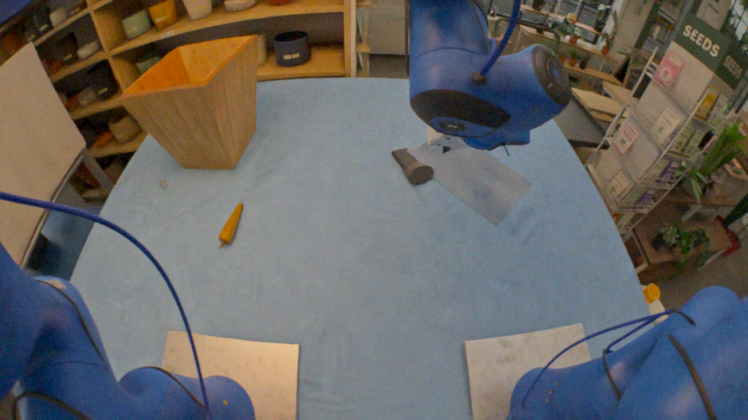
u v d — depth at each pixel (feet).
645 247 3.777
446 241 2.123
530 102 0.819
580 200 2.482
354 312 1.773
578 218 2.342
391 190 2.384
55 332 0.360
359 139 2.750
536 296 1.880
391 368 1.576
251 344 1.550
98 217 0.510
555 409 1.052
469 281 1.939
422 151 2.687
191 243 1.967
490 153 2.762
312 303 1.787
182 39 3.801
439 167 2.575
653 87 2.155
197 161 2.324
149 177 2.354
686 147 2.040
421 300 1.844
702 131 1.881
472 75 0.785
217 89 1.725
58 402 0.272
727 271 5.109
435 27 0.842
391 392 1.489
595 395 0.829
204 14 2.949
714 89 1.422
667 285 4.880
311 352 1.600
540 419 1.114
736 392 0.242
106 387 0.441
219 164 2.365
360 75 4.344
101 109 3.393
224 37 3.977
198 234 2.019
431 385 1.521
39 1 1.571
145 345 1.457
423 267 1.988
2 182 1.555
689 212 5.869
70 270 3.470
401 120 2.979
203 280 1.802
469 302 1.847
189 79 2.304
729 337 0.327
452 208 2.310
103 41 2.468
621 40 9.027
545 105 0.803
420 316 1.779
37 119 2.077
